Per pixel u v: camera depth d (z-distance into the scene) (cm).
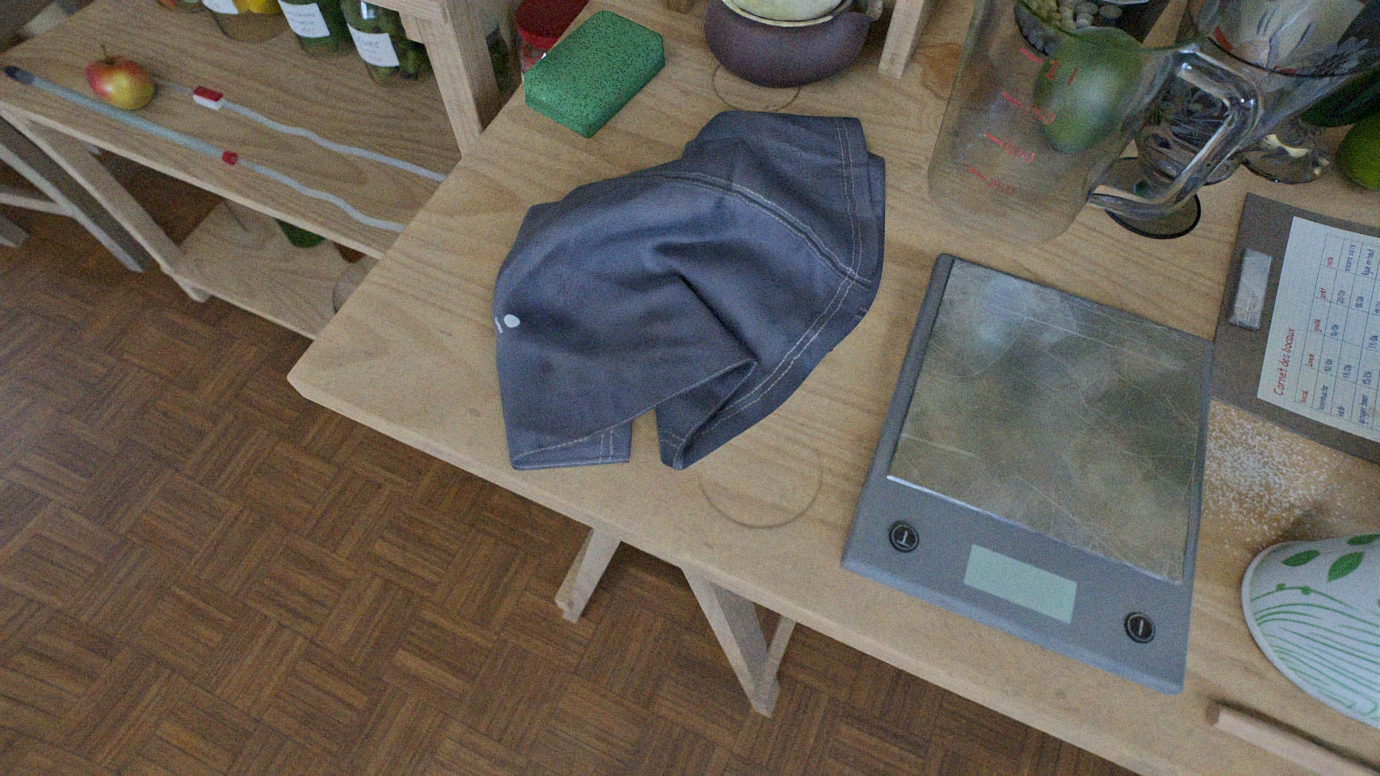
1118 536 35.9
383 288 45.0
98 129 92.8
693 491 39.0
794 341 42.1
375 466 120.9
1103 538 35.8
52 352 130.6
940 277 43.5
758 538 37.9
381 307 44.4
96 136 92.2
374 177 89.0
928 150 50.6
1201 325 44.1
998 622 34.5
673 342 41.3
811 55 48.9
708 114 52.1
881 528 36.4
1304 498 39.0
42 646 107.6
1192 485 37.5
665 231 43.3
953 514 36.8
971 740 102.2
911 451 37.9
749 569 37.1
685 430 38.6
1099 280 45.6
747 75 50.6
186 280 126.5
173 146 91.5
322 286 125.3
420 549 114.5
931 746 101.9
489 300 44.6
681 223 42.0
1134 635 33.8
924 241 46.9
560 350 41.4
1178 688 33.0
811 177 48.7
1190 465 37.6
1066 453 37.9
